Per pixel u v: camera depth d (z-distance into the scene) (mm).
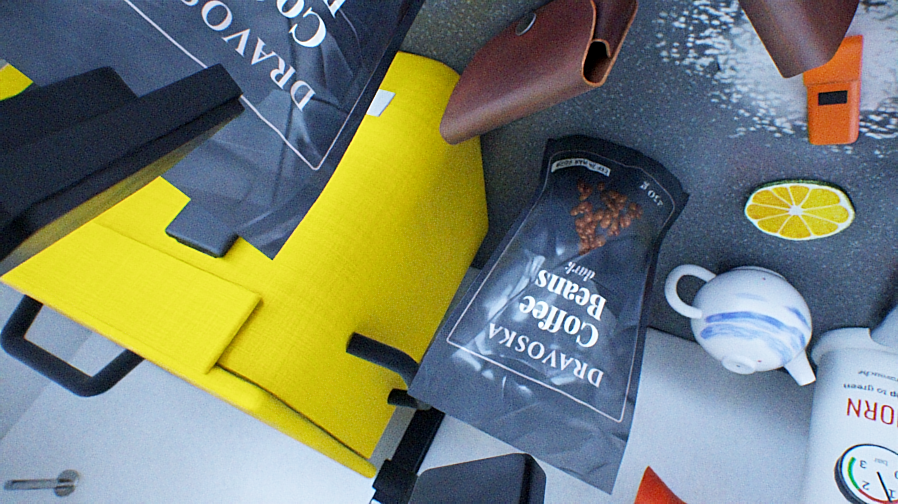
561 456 287
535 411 298
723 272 414
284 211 196
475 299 327
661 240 358
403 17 238
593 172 345
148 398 597
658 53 296
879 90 259
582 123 365
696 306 409
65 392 616
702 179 359
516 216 500
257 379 267
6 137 56
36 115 60
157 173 83
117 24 165
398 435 536
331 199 314
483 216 500
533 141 403
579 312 311
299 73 192
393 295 362
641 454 495
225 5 178
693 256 432
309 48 193
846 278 375
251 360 268
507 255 333
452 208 415
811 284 397
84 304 283
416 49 377
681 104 317
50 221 51
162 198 329
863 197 314
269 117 190
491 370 307
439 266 431
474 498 108
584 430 295
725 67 285
